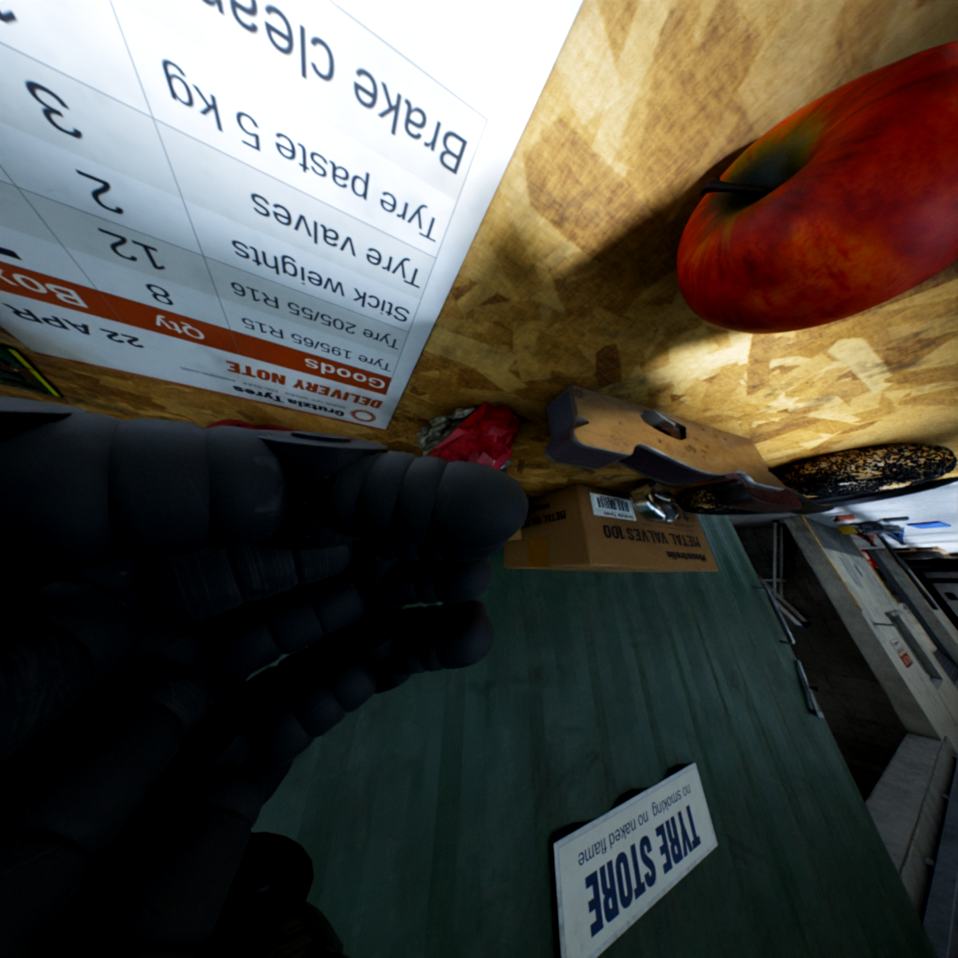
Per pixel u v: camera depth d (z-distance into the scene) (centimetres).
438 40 7.0
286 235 11.1
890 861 99.4
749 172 7.7
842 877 84.1
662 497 36.0
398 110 8.1
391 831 42.1
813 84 7.6
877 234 6.2
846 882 84.0
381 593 5.1
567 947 45.8
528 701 60.6
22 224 11.0
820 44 7.0
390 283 12.9
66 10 6.8
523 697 60.4
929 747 201.8
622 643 81.7
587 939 47.6
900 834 130.0
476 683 58.0
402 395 21.0
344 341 16.1
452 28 6.9
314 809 39.3
